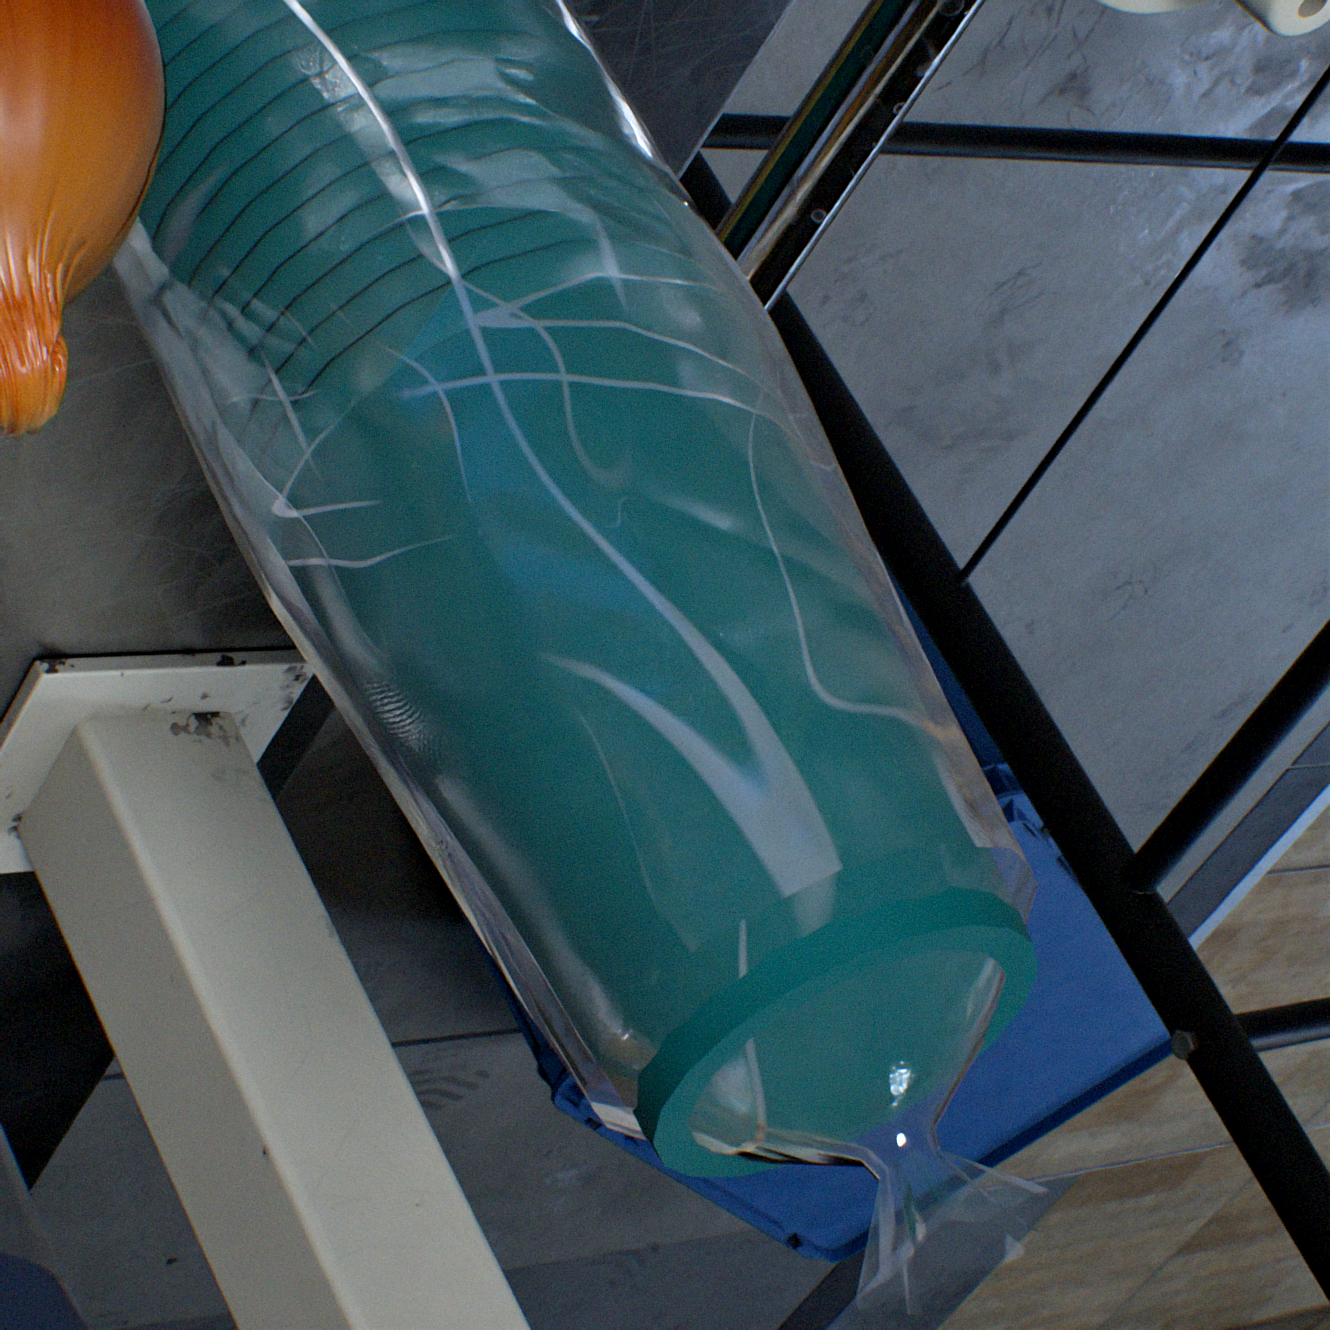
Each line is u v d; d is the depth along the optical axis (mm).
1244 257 2683
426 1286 712
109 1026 764
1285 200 2644
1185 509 2955
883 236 2453
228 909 754
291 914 762
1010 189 2475
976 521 2818
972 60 2338
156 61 543
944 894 523
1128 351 1632
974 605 1727
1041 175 2478
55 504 715
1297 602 3186
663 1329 3915
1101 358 2707
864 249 2456
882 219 2437
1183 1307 4715
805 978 512
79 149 524
